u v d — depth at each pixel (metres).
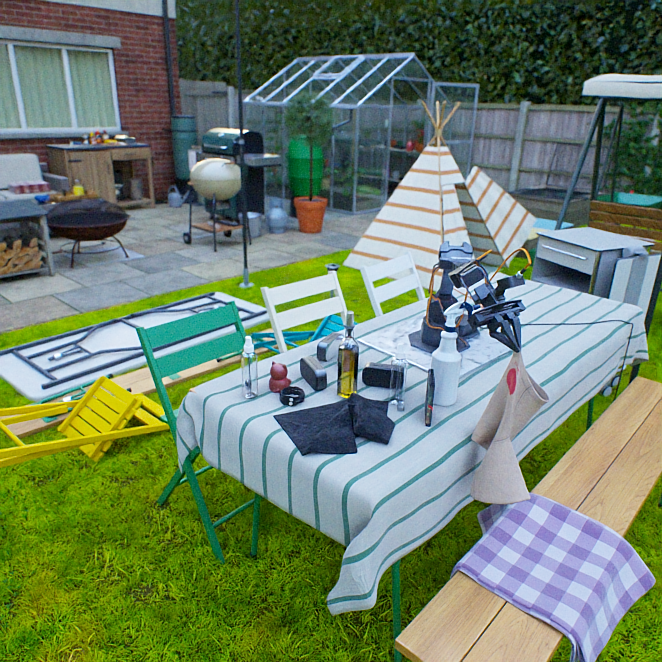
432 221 5.092
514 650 1.215
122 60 7.960
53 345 3.627
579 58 8.449
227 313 2.216
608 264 2.962
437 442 1.401
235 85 13.900
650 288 3.021
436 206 5.087
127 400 2.680
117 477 2.432
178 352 2.046
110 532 2.111
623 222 4.013
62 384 3.144
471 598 1.340
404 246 5.255
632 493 1.720
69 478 2.439
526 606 1.312
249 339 1.537
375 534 1.220
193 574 1.954
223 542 2.117
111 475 2.461
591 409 2.473
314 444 1.345
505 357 1.899
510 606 1.321
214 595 1.883
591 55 8.820
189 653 1.690
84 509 2.244
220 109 9.340
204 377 3.358
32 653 1.660
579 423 2.943
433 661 1.186
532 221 5.703
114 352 3.552
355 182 8.060
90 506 2.247
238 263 5.693
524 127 8.879
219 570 1.991
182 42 15.801
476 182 5.405
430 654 1.201
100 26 7.627
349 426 1.427
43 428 2.780
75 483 2.408
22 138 7.323
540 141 8.782
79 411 2.780
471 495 1.426
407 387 1.681
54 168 7.575
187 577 1.937
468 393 1.656
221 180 5.899
